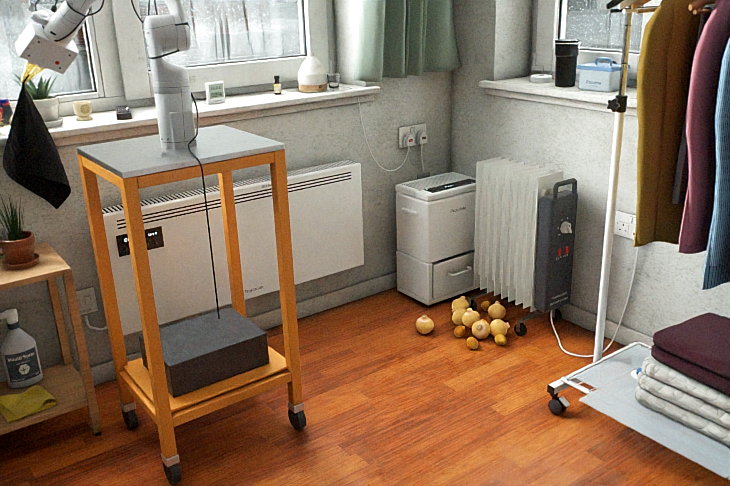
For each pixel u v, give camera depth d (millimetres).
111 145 1921
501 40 2811
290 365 2088
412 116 2971
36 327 2294
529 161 2788
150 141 1955
